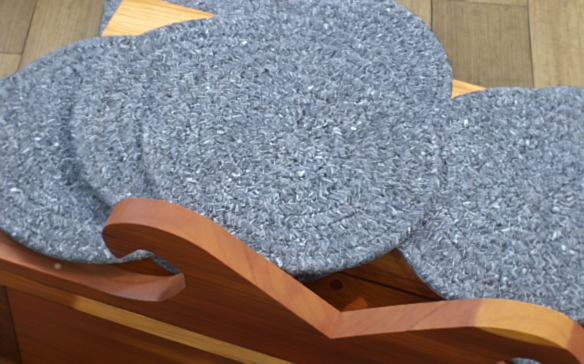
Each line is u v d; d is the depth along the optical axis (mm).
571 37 1147
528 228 808
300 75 855
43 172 832
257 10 951
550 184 828
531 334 694
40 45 1115
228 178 803
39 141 844
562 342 694
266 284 746
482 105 863
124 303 801
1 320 869
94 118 834
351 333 750
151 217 736
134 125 835
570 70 1122
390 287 828
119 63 863
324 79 854
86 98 845
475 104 863
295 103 842
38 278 813
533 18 1159
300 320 753
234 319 775
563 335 697
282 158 814
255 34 885
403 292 824
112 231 748
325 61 863
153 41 877
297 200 796
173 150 813
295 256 774
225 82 848
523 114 861
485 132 850
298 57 864
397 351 745
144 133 820
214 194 796
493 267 787
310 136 826
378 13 955
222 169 808
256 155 814
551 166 838
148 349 833
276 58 863
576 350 698
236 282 746
